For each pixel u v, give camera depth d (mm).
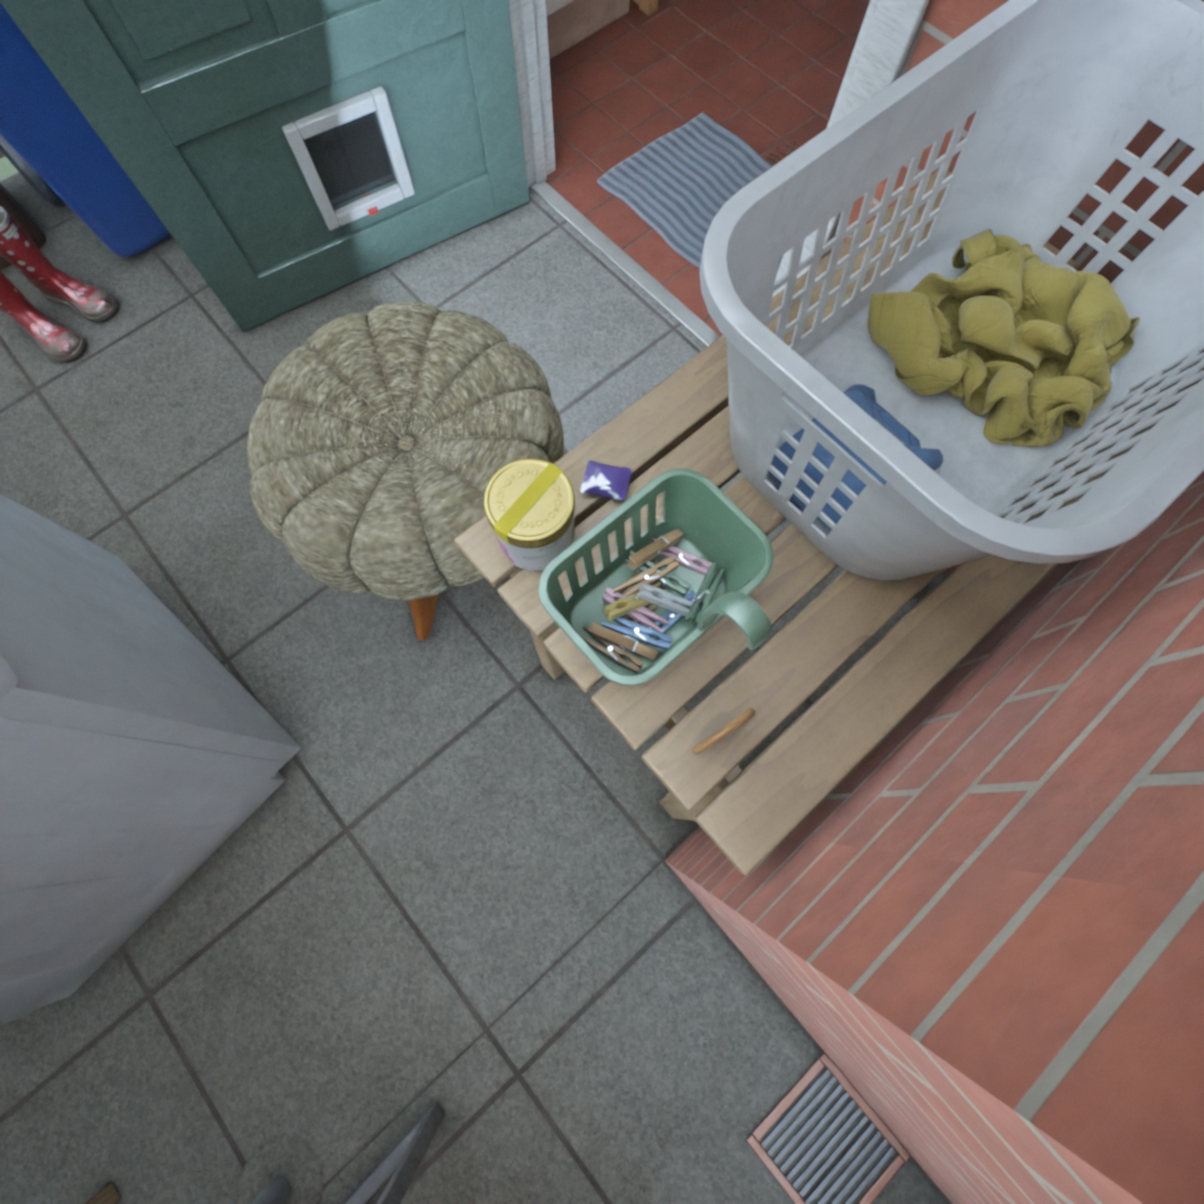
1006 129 715
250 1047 1188
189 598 1458
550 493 627
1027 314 777
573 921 1249
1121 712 387
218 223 1423
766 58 1989
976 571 703
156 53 1138
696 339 1668
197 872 1281
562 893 1265
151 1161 1136
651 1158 1132
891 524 545
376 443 1134
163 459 1569
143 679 934
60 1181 1128
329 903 1262
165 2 1090
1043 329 740
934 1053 269
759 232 558
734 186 1821
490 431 1085
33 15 1020
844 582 700
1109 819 310
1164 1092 185
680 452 751
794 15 2050
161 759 934
